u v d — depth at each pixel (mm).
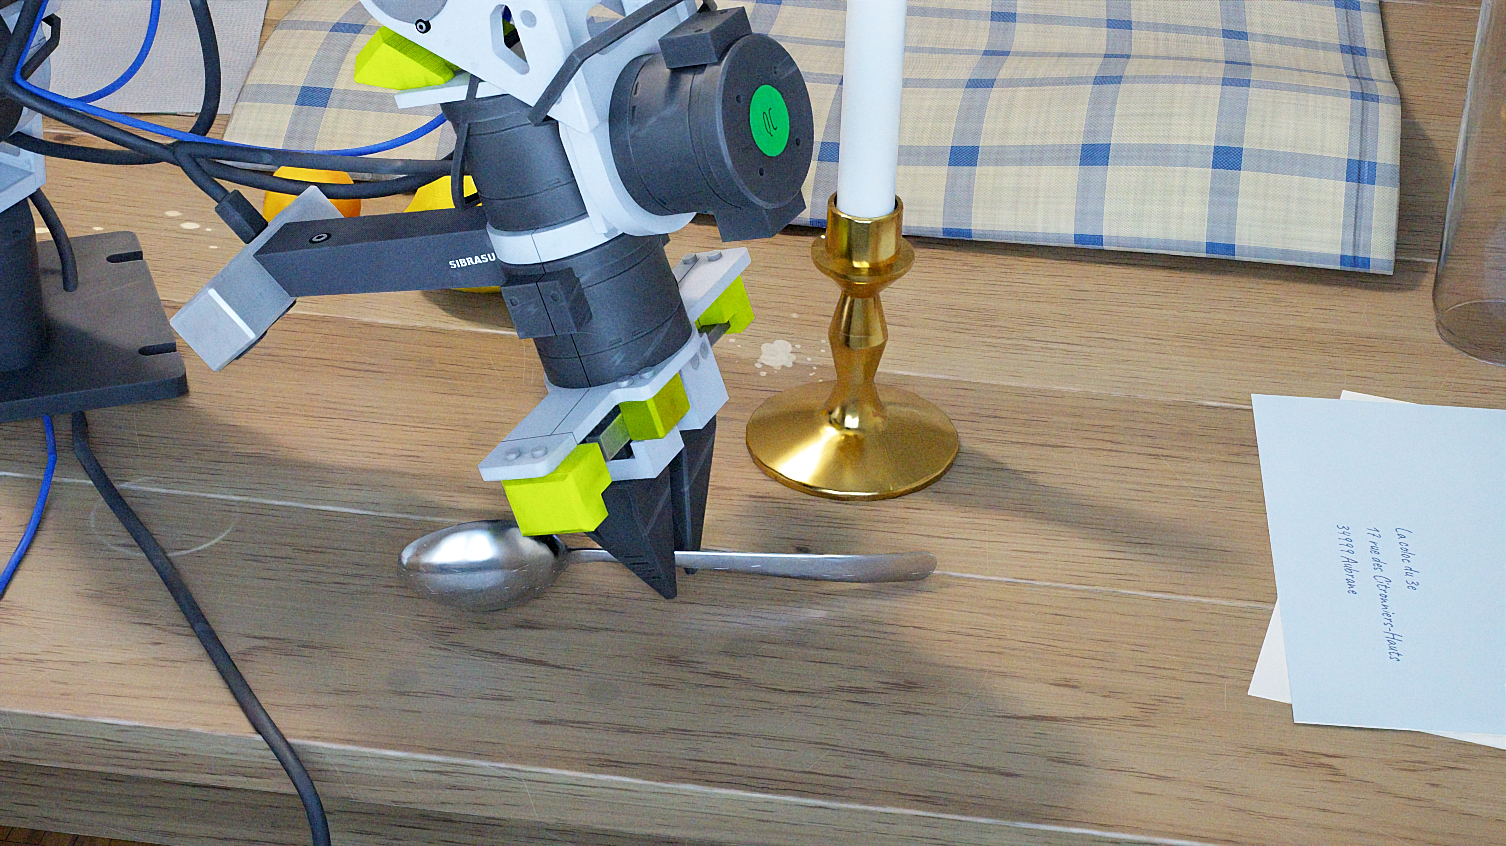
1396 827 1025
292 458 1195
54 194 1373
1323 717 1072
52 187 1378
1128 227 1345
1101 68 1456
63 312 1265
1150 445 1223
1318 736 1065
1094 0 1569
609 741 1050
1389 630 1118
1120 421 1238
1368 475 1206
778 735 1056
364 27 1480
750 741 1053
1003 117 1407
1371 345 1296
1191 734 1064
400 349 1268
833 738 1056
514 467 1018
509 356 1266
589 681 1079
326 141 1394
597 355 1054
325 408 1227
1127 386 1261
